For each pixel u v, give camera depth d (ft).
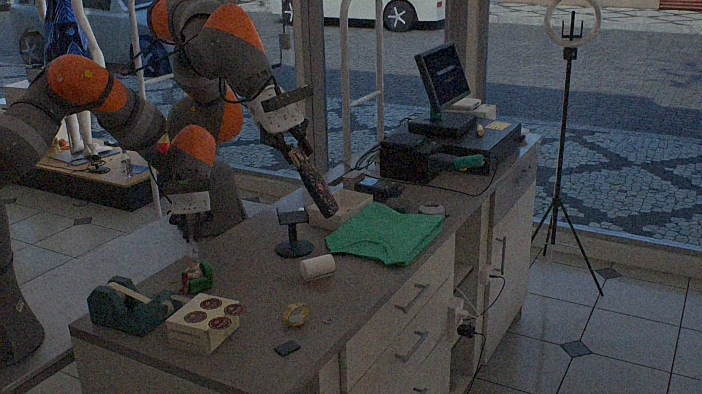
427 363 6.954
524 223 9.699
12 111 5.262
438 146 8.009
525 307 11.073
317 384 5.066
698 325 10.425
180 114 6.967
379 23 9.368
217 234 7.307
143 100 6.014
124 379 5.108
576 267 12.308
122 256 6.881
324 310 5.374
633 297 11.269
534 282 11.835
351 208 7.276
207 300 5.100
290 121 4.997
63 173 15.908
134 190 15.182
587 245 12.612
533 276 12.037
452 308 7.261
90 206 15.587
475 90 12.824
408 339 6.361
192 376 4.677
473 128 8.866
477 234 8.095
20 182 16.964
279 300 5.534
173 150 6.356
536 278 11.966
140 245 7.114
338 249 6.270
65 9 15.430
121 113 5.772
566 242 12.797
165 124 6.166
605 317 10.723
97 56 15.808
